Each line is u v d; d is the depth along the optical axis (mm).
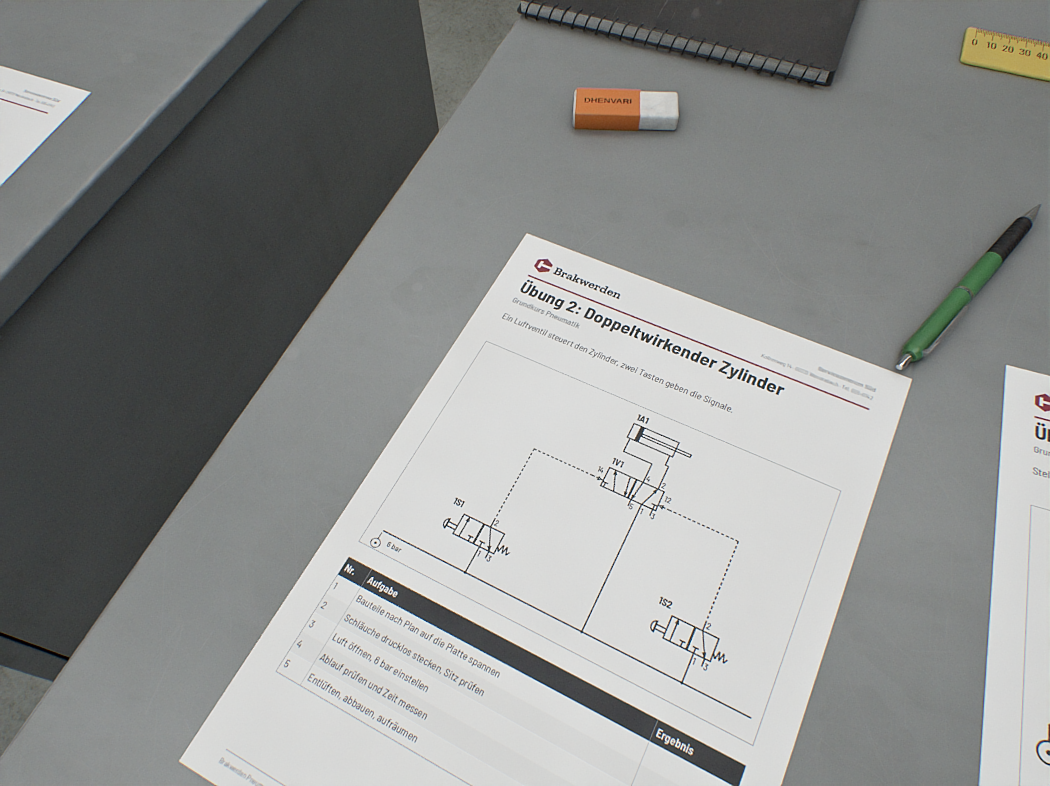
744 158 454
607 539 344
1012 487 350
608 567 338
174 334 591
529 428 372
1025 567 333
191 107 513
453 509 353
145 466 614
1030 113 465
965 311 389
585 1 510
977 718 305
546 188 447
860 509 348
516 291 412
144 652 327
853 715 307
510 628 327
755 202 438
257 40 548
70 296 489
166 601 337
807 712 308
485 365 390
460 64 1603
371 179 782
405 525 350
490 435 371
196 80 509
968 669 314
